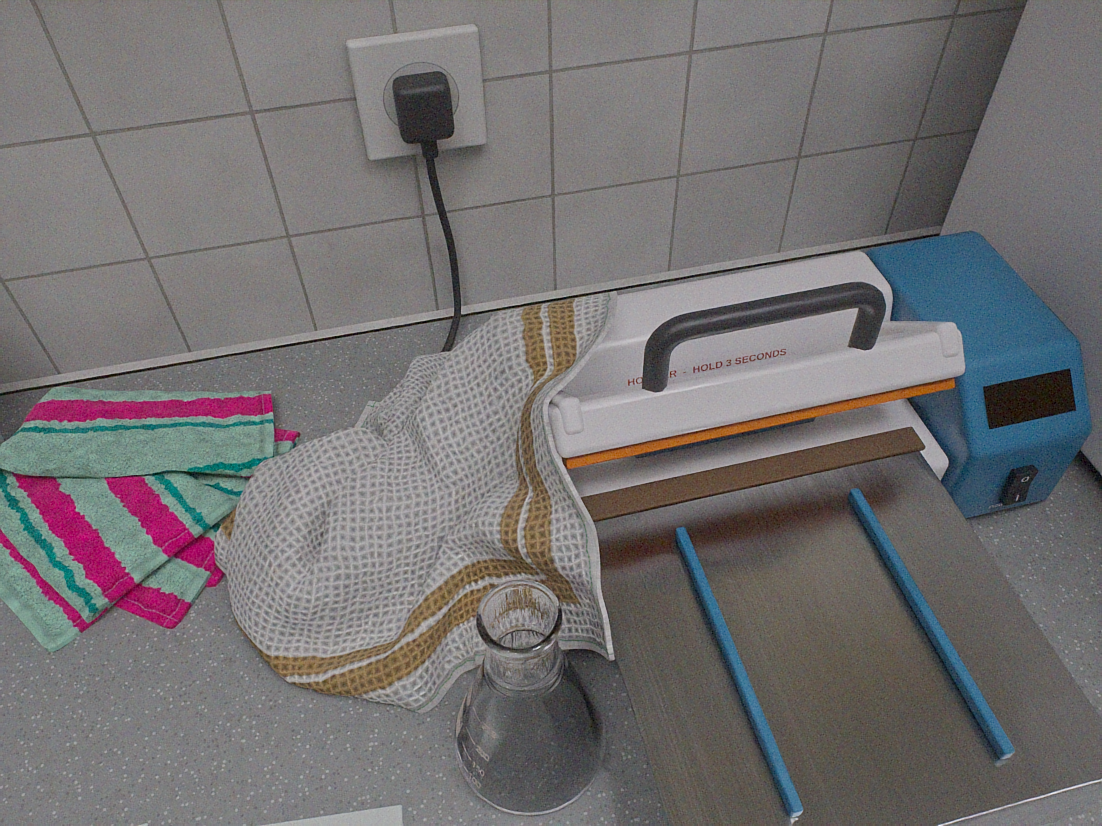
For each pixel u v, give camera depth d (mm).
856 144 716
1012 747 423
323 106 594
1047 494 592
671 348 453
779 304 454
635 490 537
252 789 498
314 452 549
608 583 496
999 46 679
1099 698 520
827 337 582
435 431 542
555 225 709
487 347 556
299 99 587
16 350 682
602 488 544
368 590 526
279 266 679
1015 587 569
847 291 460
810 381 487
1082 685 525
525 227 704
